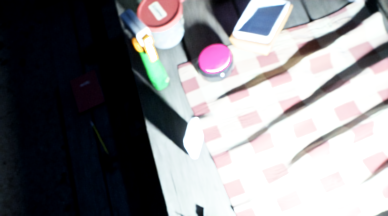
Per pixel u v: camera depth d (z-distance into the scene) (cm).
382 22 57.1
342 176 51.9
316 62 56.5
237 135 57.2
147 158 142.0
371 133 52.3
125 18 45.8
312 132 54.7
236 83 59.7
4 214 149.4
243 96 57.8
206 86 60.8
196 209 55.4
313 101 55.0
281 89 57.6
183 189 56.8
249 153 55.3
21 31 175.8
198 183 56.5
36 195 148.6
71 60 108.2
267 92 57.7
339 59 56.4
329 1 60.2
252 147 54.9
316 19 59.8
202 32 64.1
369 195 49.6
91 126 100.2
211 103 59.6
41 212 145.9
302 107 55.3
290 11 61.3
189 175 57.2
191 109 60.4
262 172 54.7
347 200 49.9
